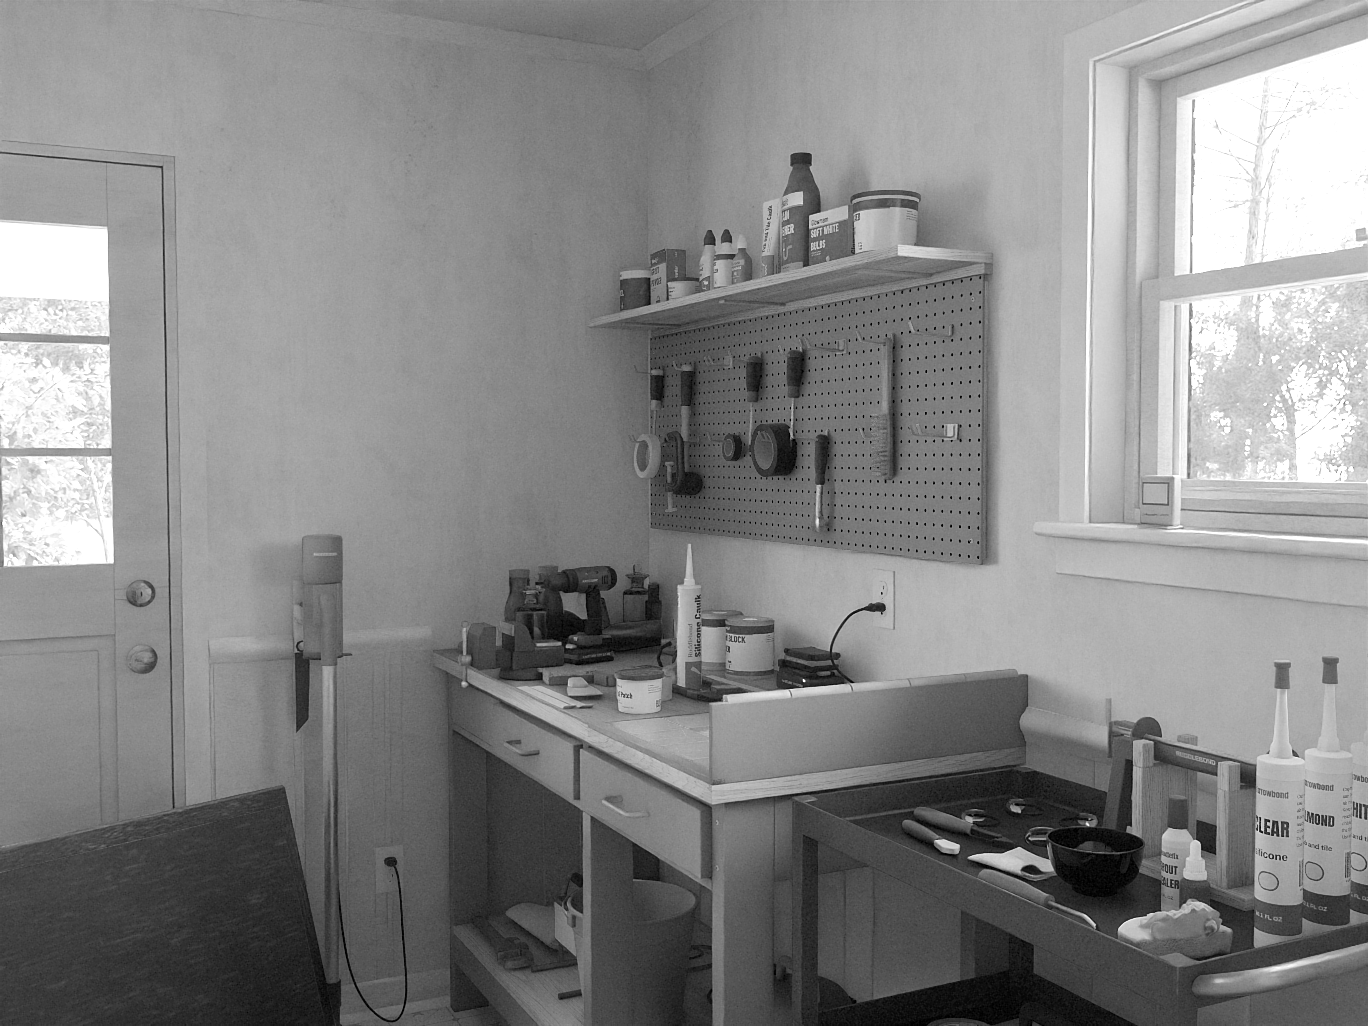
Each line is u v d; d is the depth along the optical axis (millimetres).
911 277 2487
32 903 2244
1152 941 1429
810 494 2815
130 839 2400
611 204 3516
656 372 3419
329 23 3170
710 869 2057
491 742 3017
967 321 2339
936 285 2415
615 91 3509
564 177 3455
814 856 1963
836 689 2078
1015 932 1531
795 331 2856
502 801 3437
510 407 3412
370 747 3280
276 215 3138
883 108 2591
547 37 3379
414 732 3327
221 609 3116
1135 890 1683
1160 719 1989
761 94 3012
